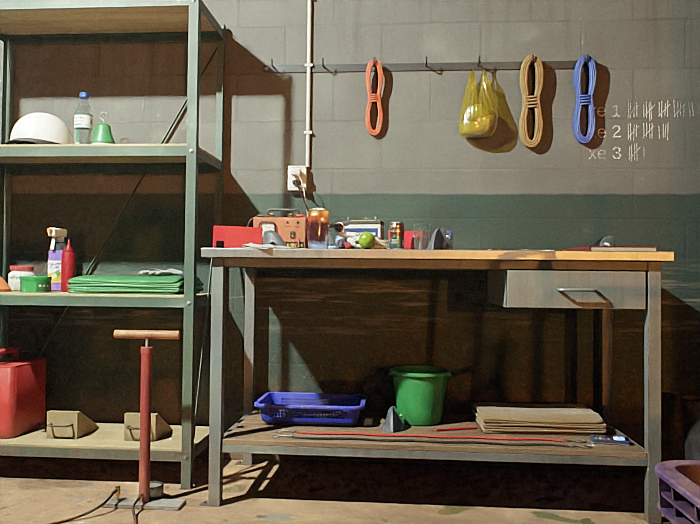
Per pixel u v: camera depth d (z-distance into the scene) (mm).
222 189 2929
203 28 2902
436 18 2902
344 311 2899
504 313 2844
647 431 2230
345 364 2893
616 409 2796
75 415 2659
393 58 2912
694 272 2786
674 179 2803
